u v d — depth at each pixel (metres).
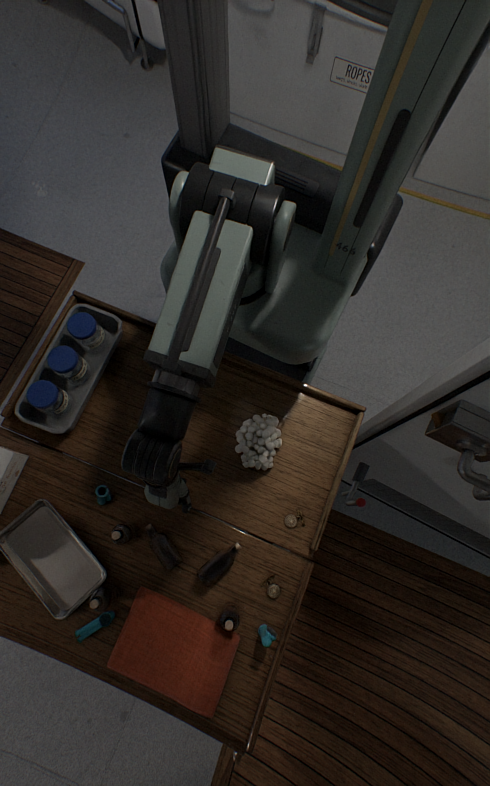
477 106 1.686
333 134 1.959
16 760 1.418
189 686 0.788
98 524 0.876
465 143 1.796
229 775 1.405
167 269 0.755
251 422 0.872
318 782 1.407
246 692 0.804
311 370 1.476
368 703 1.455
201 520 0.880
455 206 1.960
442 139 1.809
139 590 0.842
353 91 1.774
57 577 0.848
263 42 1.768
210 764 1.411
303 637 1.499
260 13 1.707
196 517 0.882
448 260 1.893
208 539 0.871
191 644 0.816
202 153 0.798
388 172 0.518
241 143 0.814
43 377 0.928
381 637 1.504
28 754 1.420
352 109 1.832
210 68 0.685
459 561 1.573
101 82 2.094
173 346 0.544
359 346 1.784
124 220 1.918
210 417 0.937
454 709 1.461
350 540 1.583
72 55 2.117
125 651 0.811
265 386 0.958
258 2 1.688
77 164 1.986
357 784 1.410
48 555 0.858
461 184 1.946
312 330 0.730
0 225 1.898
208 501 0.890
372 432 0.945
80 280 1.839
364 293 1.847
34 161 1.983
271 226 0.594
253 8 1.706
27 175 1.964
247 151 0.809
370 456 1.129
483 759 1.439
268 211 0.574
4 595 0.841
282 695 1.455
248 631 0.830
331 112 1.876
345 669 1.477
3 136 2.006
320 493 0.899
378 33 1.614
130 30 1.951
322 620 1.513
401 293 1.849
